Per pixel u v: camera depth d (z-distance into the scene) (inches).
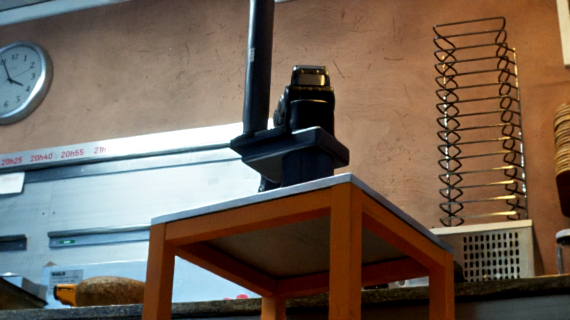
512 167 101.52
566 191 100.28
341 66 126.88
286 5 133.86
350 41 128.01
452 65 116.18
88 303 93.06
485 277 87.70
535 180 111.82
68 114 138.80
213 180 126.10
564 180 97.72
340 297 57.41
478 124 117.12
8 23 150.40
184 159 128.43
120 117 135.40
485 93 118.49
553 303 74.12
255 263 75.19
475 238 96.83
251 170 124.85
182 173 128.11
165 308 65.80
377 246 70.73
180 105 132.80
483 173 114.34
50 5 147.65
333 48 128.43
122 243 126.77
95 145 134.78
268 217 62.81
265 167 74.00
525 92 116.76
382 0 129.02
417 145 118.68
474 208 112.95
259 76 75.60
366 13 129.00
